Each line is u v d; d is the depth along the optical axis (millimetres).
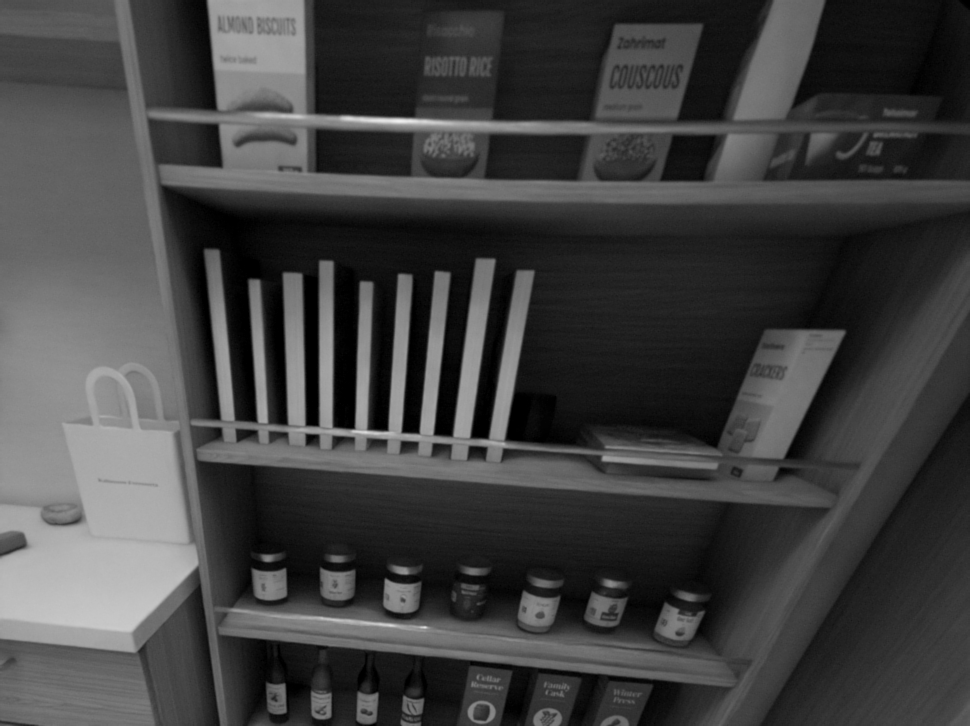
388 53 839
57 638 880
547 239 930
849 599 1193
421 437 840
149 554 1114
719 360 995
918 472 1072
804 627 1272
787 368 800
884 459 1067
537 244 935
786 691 1352
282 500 1237
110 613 898
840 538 1155
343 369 945
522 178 894
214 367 938
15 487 1314
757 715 1420
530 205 700
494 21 745
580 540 1206
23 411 1212
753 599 1000
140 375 1140
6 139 963
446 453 961
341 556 1113
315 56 851
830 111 657
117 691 947
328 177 693
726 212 711
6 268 1066
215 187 713
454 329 1015
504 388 856
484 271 775
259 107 713
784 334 805
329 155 907
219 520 1037
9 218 1023
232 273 850
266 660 1485
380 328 956
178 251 779
